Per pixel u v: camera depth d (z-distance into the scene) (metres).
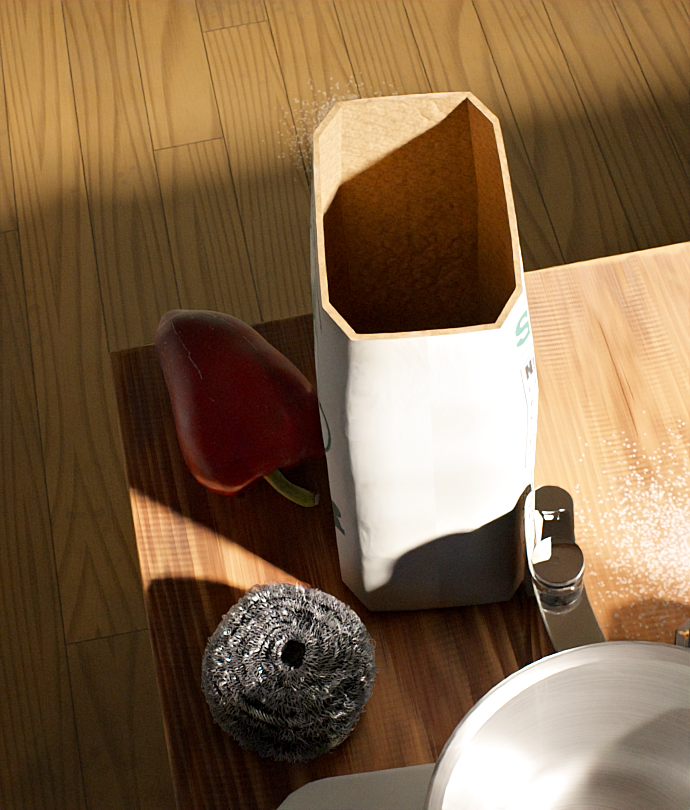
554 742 0.771
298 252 2.013
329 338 0.733
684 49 2.159
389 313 0.907
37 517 1.836
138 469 0.945
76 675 1.729
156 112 2.155
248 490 0.933
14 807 1.653
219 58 2.200
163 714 0.864
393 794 0.806
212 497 0.932
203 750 0.851
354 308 0.901
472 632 0.878
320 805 0.806
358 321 0.909
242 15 2.242
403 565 0.848
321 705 0.812
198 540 0.918
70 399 1.919
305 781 0.839
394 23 2.215
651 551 0.897
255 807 0.833
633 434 0.937
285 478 0.903
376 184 0.831
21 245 2.048
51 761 1.678
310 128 2.121
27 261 2.034
